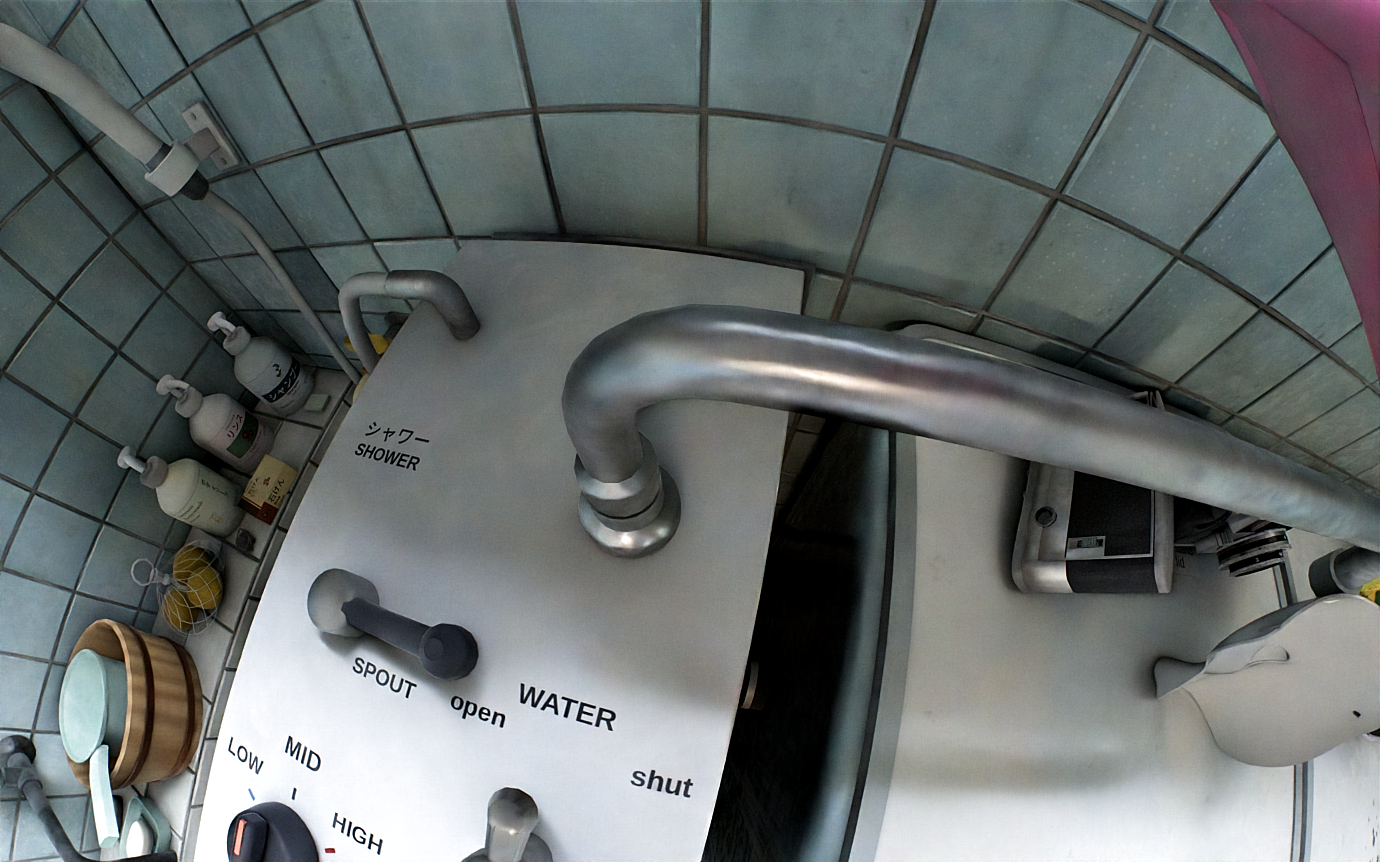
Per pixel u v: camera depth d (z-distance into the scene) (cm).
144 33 11.2
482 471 19.2
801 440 50.4
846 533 30.5
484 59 18.5
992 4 11.3
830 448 42.2
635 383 8.4
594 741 14.4
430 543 17.6
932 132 18.2
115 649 31.2
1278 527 15.1
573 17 16.2
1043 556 18.8
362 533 17.8
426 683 15.0
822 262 28.7
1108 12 9.3
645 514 15.4
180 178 19.3
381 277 19.7
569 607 16.6
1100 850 13.9
